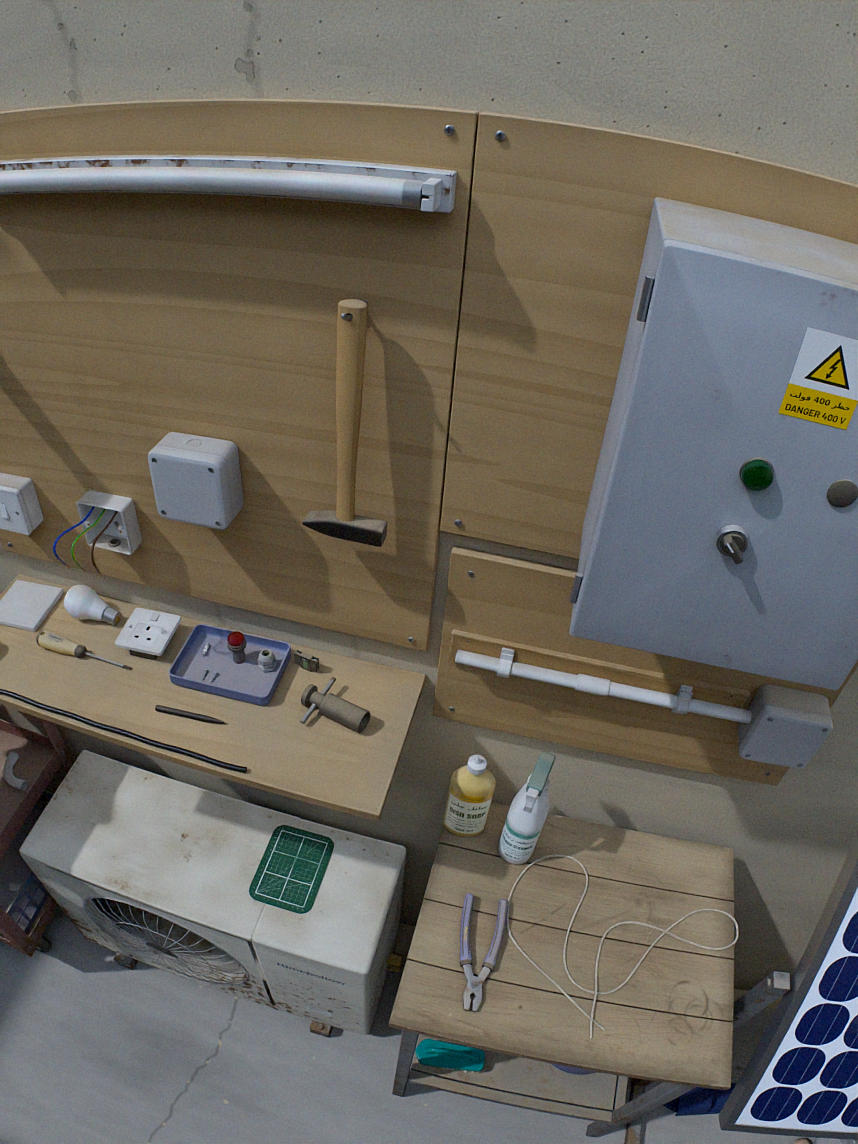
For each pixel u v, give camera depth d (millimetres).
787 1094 1010
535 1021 999
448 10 572
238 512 987
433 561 986
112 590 1230
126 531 1048
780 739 960
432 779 1351
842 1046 978
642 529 639
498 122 618
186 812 1464
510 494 889
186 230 759
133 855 1374
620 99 592
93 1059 1473
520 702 1125
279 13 601
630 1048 967
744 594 655
